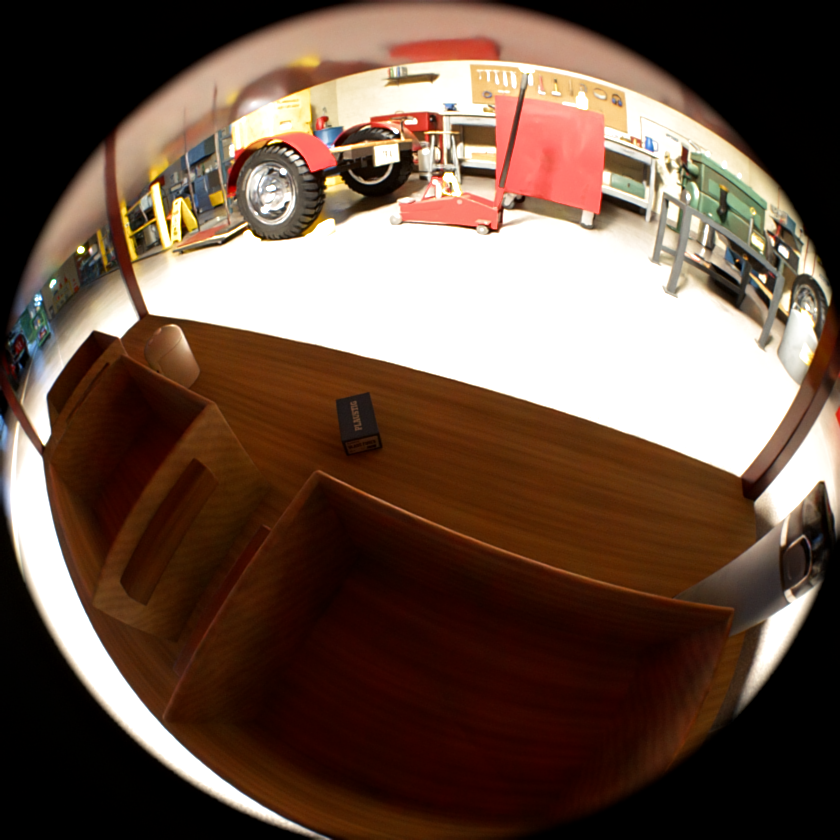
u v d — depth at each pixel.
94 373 0.376
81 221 0.162
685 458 0.379
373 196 2.357
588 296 1.101
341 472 0.397
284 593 0.210
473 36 0.073
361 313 1.033
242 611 0.166
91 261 4.475
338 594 0.294
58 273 4.443
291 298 1.149
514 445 0.413
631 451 0.395
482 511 0.358
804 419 0.173
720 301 1.267
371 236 1.557
